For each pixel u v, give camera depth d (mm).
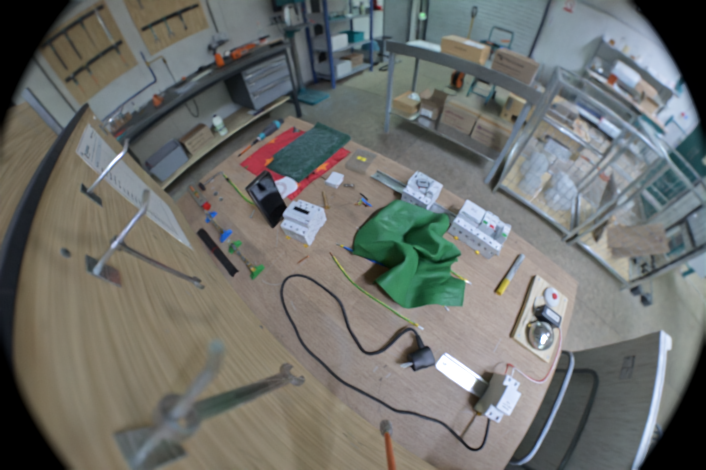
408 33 3565
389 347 381
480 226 440
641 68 1165
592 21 1347
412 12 3154
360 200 558
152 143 1627
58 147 102
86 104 232
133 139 1077
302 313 432
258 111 2063
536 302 388
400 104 1821
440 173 1748
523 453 384
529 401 298
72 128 144
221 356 59
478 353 366
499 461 246
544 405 466
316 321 422
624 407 191
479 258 468
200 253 443
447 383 345
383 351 379
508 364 332
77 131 162
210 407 76
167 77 1366
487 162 1815
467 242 478
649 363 189
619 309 1001
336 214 549
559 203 1205
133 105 1209
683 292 845
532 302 389
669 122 1176
